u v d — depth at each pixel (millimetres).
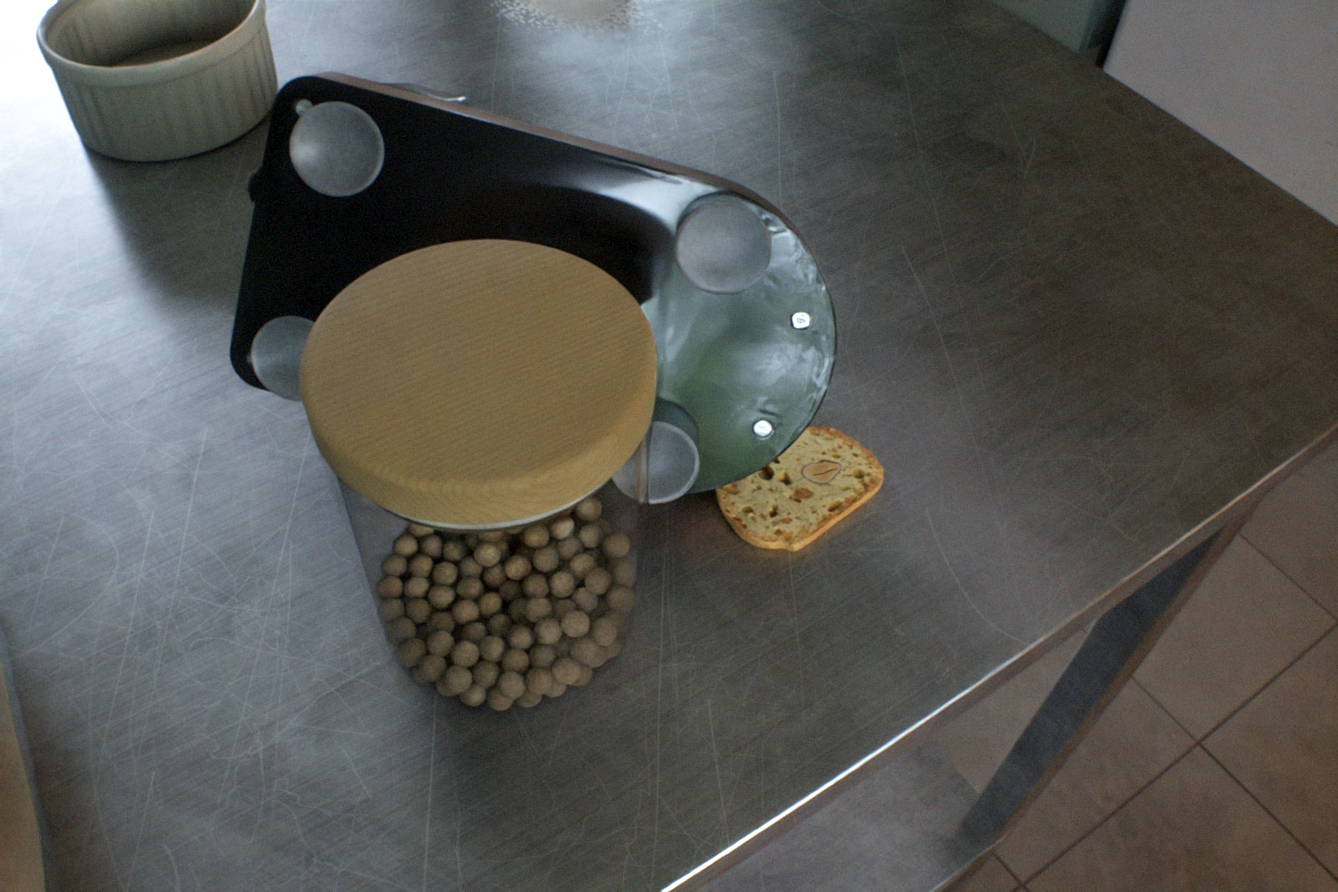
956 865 1047
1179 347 493
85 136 549
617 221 372
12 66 602
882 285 509
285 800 350
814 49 630
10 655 377
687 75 608
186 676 376
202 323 479
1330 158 1665
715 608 401
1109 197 558
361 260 379
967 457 448
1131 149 585
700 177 373
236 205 529
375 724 368
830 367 387
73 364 462
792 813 367
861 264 517
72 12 551
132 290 491
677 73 609
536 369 293
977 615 403
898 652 393
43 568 399
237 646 384
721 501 425
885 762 394
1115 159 578
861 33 644
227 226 519
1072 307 506
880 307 500
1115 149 584
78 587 395
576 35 630
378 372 290
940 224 538
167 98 522
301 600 397
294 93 359
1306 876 1243
